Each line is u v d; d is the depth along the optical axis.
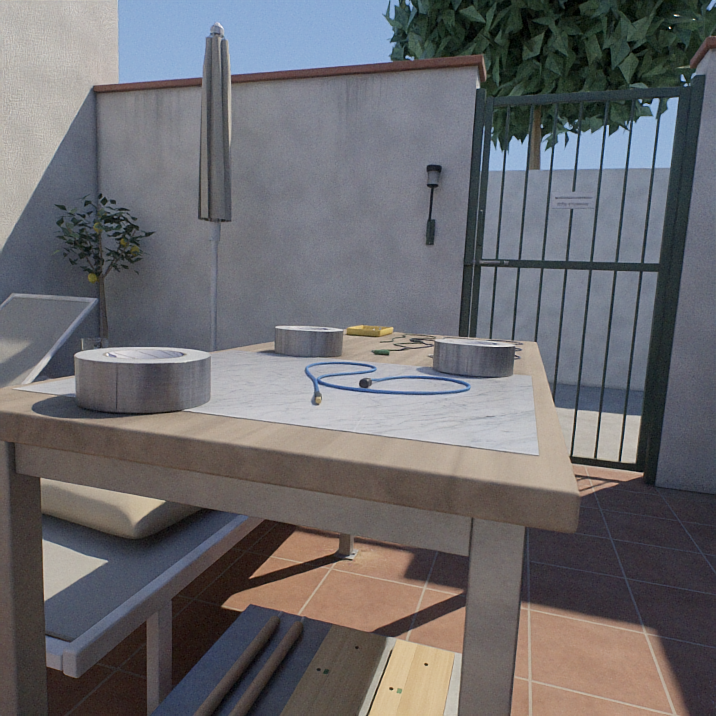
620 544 1.972
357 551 1.809
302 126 2.937
